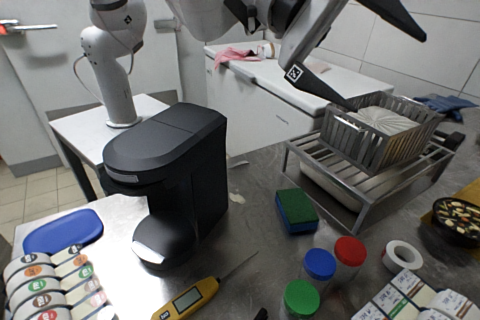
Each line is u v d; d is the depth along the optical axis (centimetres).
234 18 38.3
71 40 165.8
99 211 62.1
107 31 75.1
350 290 48.6
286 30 33.0
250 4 35.0
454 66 126.9
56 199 183.6
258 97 156.5
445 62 129.6
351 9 163.8
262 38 246.2
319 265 44.5
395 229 60.6
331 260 45.3
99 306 41.1
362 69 169.5
